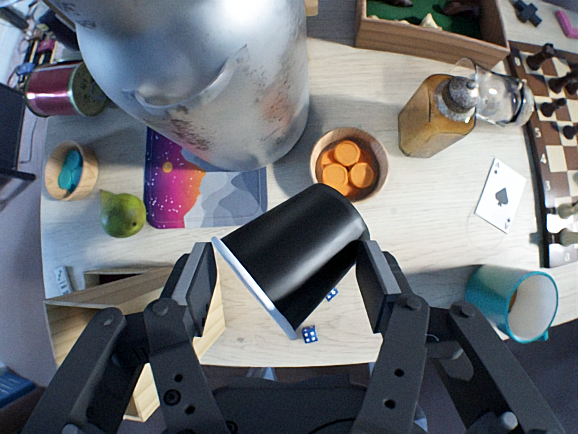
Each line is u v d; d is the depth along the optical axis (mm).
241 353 340
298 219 121
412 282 338
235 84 151
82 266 352
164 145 353
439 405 1039
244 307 343
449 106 226
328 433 52
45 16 262
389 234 342
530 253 334
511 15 351
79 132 362
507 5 352
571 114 328
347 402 59
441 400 1040
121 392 71
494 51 294
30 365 1103
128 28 101
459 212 340
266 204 345
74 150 343
